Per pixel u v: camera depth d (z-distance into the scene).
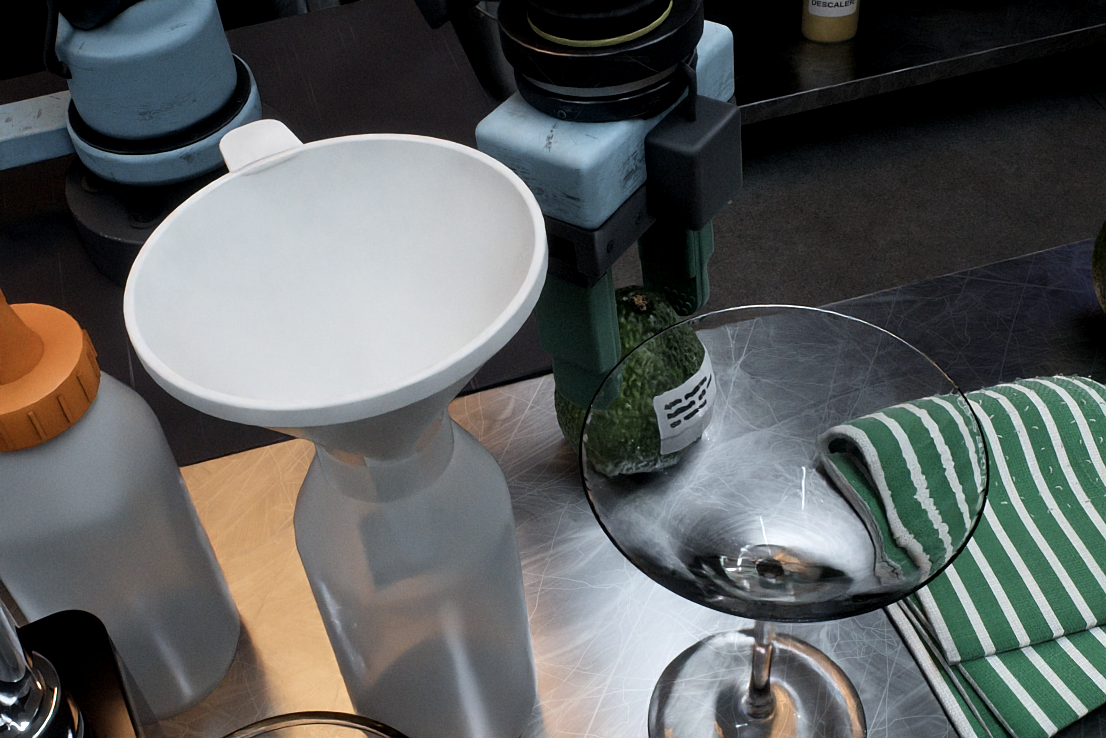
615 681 0.547
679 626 0.563
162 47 0.806
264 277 0.410
